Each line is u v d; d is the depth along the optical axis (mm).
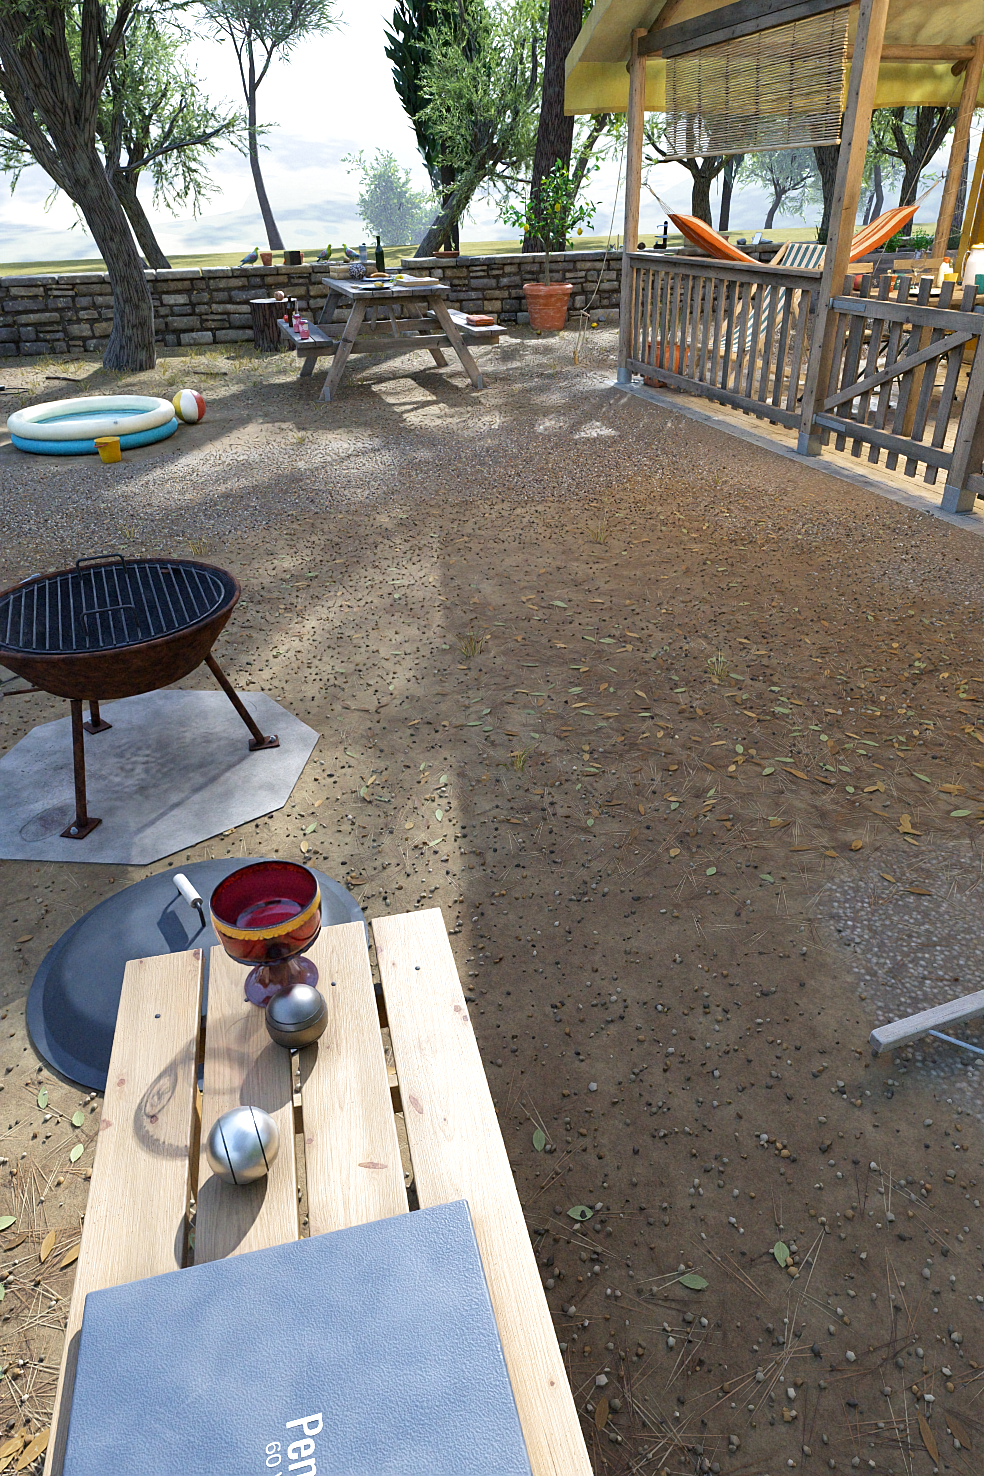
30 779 2418
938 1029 1579
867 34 4211
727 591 3446
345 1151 961
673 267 6273
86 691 2102
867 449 5265
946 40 6907
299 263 9842
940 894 1948
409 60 20168
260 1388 748
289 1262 837
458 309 10479
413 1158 952
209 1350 774
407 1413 731
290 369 8019
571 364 8150
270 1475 697
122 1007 1141
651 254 6506
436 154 21562
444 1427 722
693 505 4409
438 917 1270
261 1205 911
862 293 4619
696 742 2510
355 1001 1140
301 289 9914
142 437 5713
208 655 2368
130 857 2117
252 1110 928
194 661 2216
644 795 2294
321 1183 930
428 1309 799
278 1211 905
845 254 4683
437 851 2112
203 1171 945
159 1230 891
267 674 2937
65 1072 1593
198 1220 899
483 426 6041
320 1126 987
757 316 5510
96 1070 1588
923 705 2651
